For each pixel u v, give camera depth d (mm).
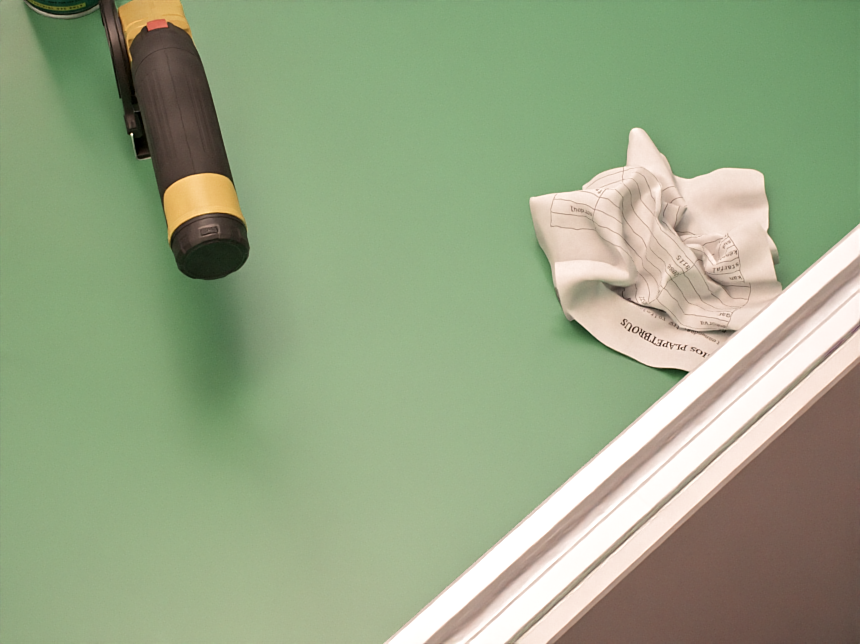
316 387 1235
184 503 1195
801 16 1385
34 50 1375
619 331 1248
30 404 1231
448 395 1231
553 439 1215
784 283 1272
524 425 1220
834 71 1360
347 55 1371
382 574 1170
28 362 1246
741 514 546
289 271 1279
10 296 1271
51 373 1242
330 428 1220
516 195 1309
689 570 543
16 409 1229
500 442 1214
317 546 1179
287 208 1305
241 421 1223
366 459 1209
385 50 1373
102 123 1342
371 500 1194
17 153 1330
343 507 1192
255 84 1358
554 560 513
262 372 1241
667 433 528
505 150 1328
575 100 1349
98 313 1264
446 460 1208
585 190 1249
